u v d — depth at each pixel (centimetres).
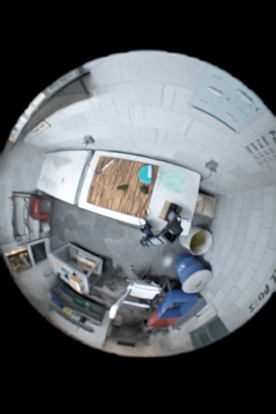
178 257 169.6
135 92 26.3
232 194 123.1
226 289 63.1
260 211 60.1
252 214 73.8
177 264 155.3
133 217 91.9
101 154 93.2
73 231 177.6
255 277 31.1
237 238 91.4
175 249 177.3
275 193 35.2
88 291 92.7
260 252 42.8
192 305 92.4
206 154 68.6
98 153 93.2
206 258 145.4
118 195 92.1
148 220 91.9
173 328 76.5
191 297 97.6
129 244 177.5
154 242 58.0
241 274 55.7
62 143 83.7
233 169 68.1
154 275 176.0
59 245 176.6
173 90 21.7
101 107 37.5
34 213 102.9
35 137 43.0
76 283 82.6
